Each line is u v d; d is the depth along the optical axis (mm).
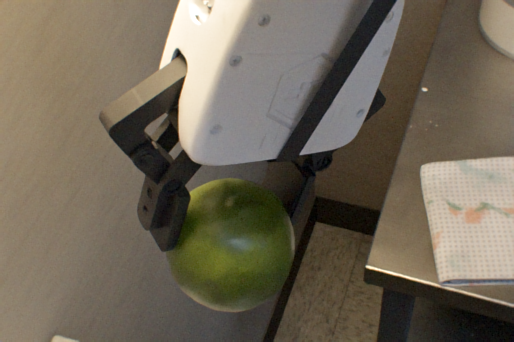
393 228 843
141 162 355
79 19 583
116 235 735
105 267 728
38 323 630
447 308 1373
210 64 321
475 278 787
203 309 1076
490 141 913
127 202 742
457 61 998
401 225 845
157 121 767
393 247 828
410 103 1419
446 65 995
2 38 499
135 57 687
